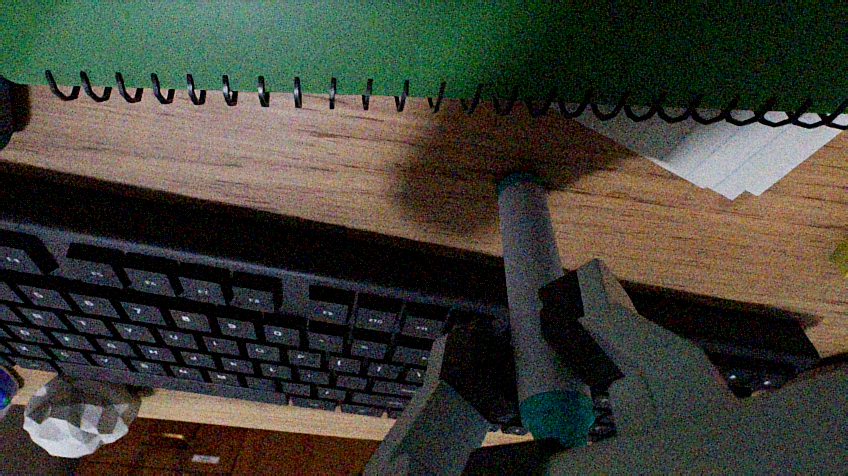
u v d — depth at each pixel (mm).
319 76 93
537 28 85
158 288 154
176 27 87
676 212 151
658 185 143
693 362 55
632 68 90
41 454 1090
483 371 92
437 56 89
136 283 152
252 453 1262
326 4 83
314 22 85
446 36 86
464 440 94
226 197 154
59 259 153
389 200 152
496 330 175
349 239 166
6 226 140
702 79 91
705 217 152
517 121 128
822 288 178
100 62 93
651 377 58
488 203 151
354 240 166
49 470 1123
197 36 88
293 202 154
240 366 203
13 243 141
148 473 1186
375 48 89
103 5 84
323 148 137
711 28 83
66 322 181
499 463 54
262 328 183
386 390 215
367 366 201
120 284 154
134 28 87
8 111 126
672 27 84
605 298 77
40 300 165
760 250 163
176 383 224
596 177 142
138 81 96
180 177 148
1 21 87
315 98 125
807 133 113
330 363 194
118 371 217
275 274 153
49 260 152
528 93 95
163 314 170
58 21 87
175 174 147
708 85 92
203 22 86
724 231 157
